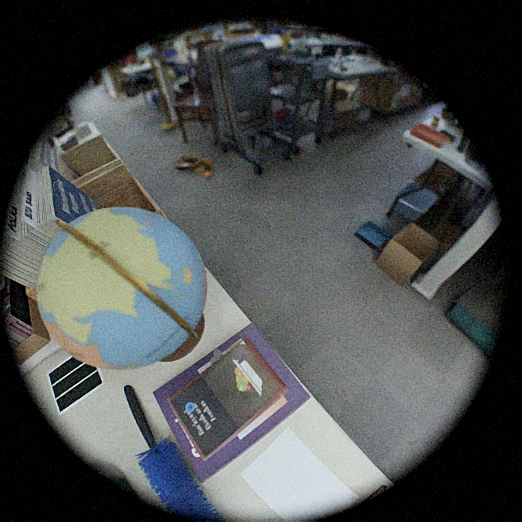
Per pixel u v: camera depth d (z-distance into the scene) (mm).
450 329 1247
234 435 414
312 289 1463
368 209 1841
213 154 2450
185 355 554
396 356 1197
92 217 312
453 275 1449
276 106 3148
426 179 1367
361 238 1669
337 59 2050
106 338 282
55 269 269
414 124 2764
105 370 542
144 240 312
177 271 334
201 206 1973
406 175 2090
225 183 2135
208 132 2774
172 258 333
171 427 443
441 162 1951
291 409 453
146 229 326
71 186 615
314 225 1771
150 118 3246
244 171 2227
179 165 2304
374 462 927
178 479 369
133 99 3977
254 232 1766
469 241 990
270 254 1639
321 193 1978
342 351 1238
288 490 391
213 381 451
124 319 283
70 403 493
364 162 2228
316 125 2339
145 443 450
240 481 406
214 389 443
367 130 2634
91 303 266
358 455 417
